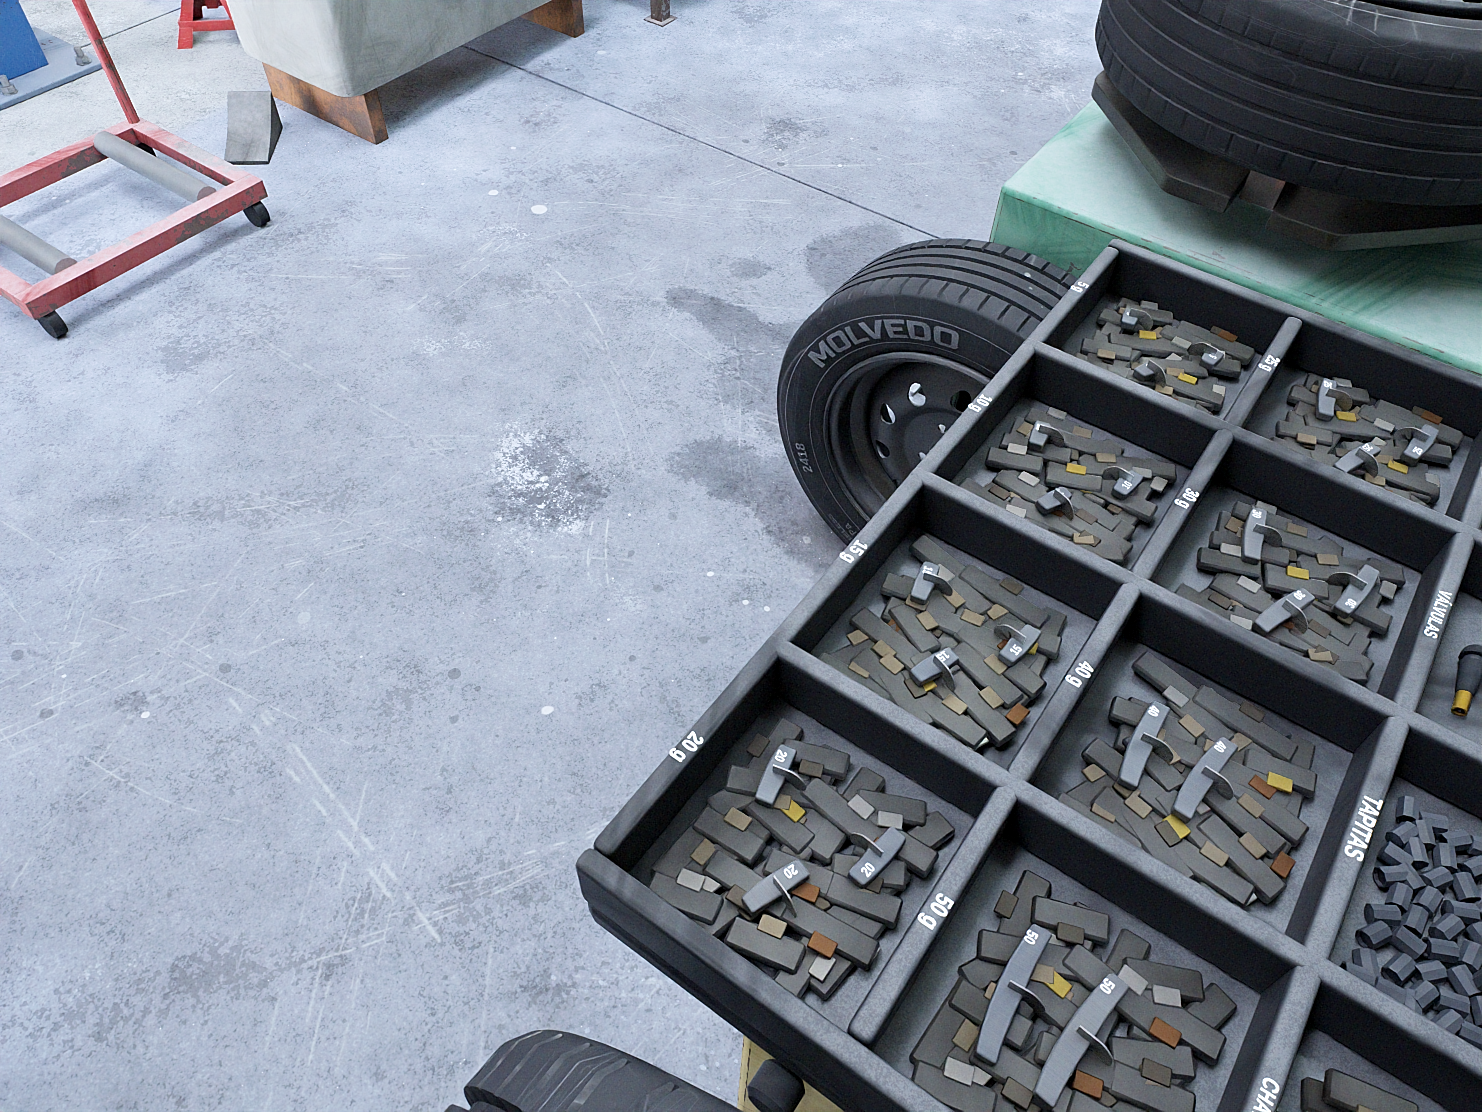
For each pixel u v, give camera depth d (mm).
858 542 589
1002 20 3107
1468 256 1318
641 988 1329
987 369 1345
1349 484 630
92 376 2016
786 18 3074
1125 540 635
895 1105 410
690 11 3085
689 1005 1317
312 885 1400
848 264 2316
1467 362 1193
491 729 1557
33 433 1916
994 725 551
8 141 2533
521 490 1862
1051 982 468
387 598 1703
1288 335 718
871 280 1422
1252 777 536
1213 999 468
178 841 1433
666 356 2102
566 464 1905
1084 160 1436
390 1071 1259
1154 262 770
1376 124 1086
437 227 2360
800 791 524
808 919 482
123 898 1382
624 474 1894
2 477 1845
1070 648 596
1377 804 495
